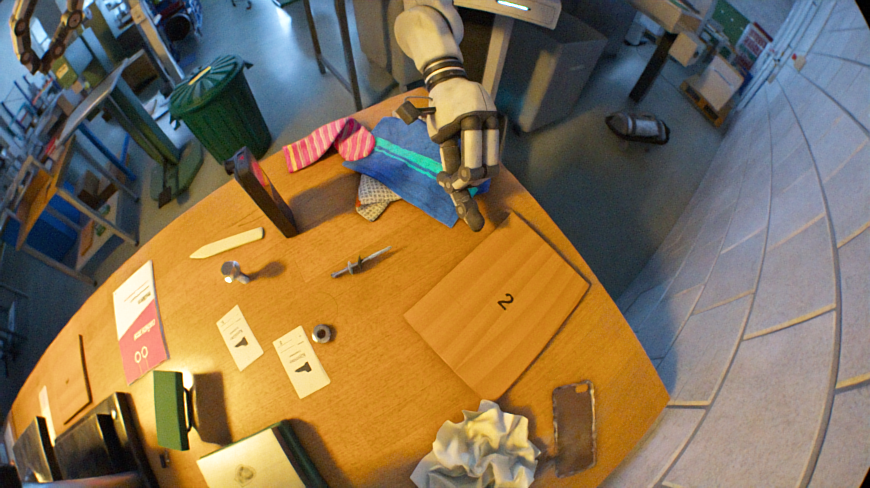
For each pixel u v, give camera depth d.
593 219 1.418
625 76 2.112
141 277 0.392
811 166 0.217
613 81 2.034
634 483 0.243
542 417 0.326
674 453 0.230
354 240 0.428
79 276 1.052
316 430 0.320
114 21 0.707
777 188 0.392
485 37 0.886
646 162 1.621
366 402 0.338
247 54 2.199
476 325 0.367
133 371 0.320
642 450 0.294
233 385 0.337
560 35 1.295
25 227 0.525
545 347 0.365
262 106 1.798
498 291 0.385
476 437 0.315
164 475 0.255
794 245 0.229
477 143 0.323
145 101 2.091
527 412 0.330
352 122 0.510
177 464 0.270
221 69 1.045
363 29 1.625
